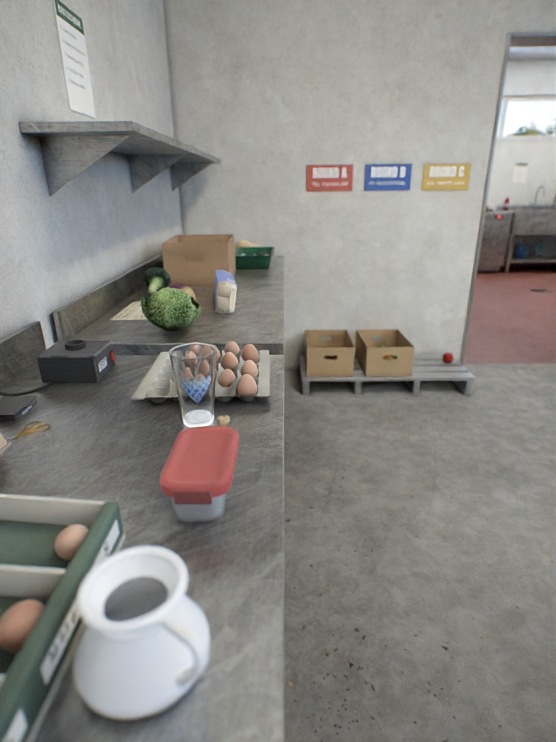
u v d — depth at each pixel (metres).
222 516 0.653
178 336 1.444
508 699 1.238
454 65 2.759
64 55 1.453
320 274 3.226
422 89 2.807
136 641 0.396
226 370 1.028
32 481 0.735
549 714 1.202
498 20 2.675
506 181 7.224
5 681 0.376
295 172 2.987
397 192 3.023
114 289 1.800
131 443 0.842
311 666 1.328
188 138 2.923
